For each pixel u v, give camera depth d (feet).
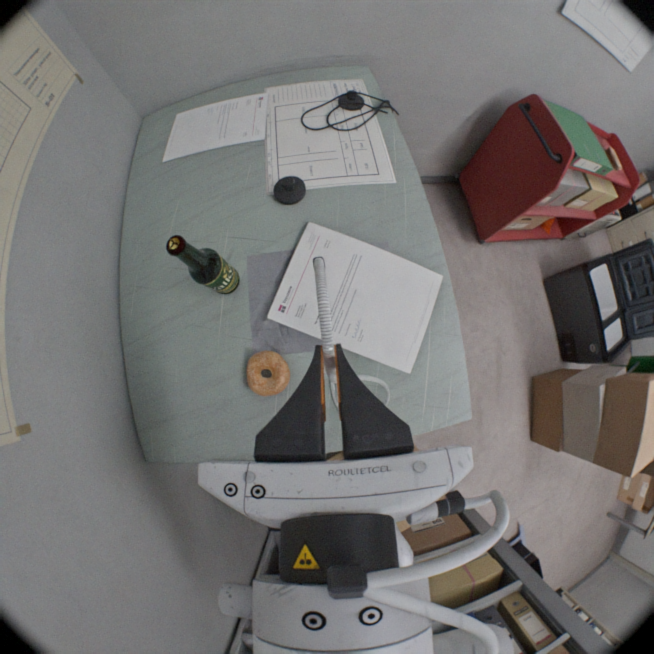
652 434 1.608
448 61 1.933
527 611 1.077
